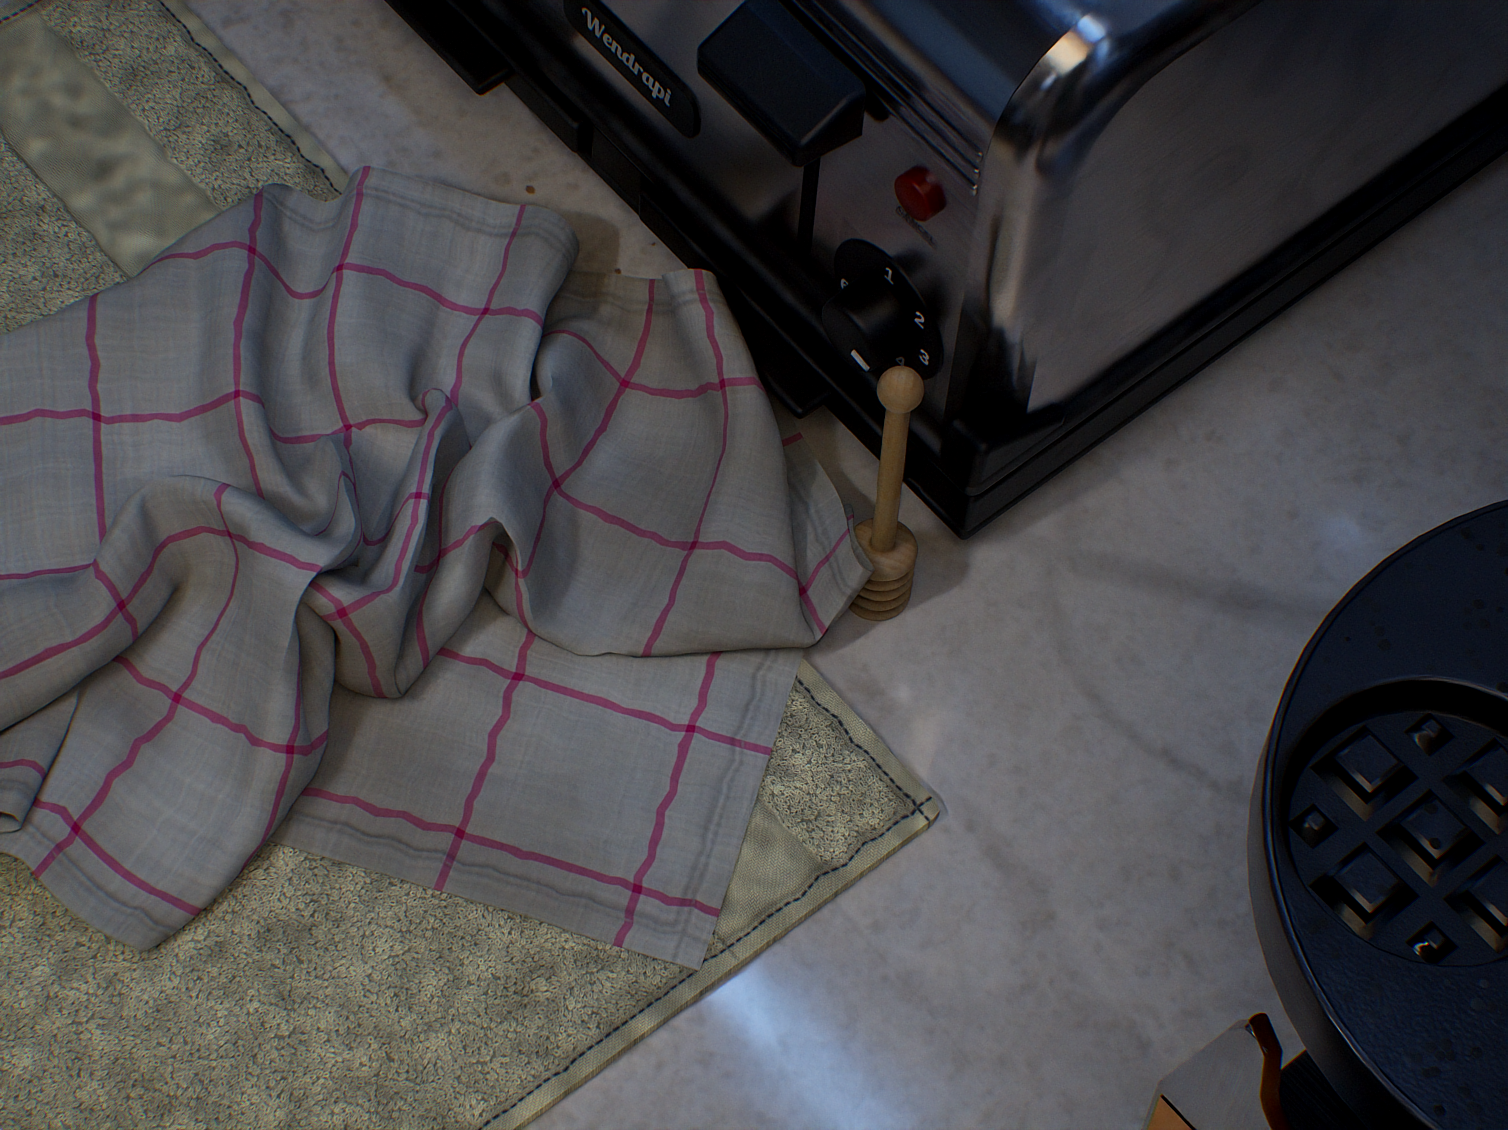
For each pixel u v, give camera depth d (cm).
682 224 106.7
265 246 107.0
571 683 101.7
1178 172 96.0
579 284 109.0
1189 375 106.5
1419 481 106.9
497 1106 95.4
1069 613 104.1
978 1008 97.8
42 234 108.9
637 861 99.0
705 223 105.5
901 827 100.0
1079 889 99.7
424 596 100.9
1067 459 104.6
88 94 111.6
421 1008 96.7
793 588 101.9
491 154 111.6
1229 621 104.2
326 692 99.4
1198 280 102.6
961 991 98.1
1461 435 107.7
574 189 111.0
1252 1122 82.4
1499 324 109.8
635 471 105.0
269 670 97.6
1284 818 85.3
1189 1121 85.3
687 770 100.5
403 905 98.2
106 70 112.1
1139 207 95.9
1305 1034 83.4
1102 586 104.6
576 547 103.4
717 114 102.2
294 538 97.8
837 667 103.0
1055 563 105.0
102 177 110.0
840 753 101.1
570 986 97.2
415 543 99.4
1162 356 103.9
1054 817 100.8
